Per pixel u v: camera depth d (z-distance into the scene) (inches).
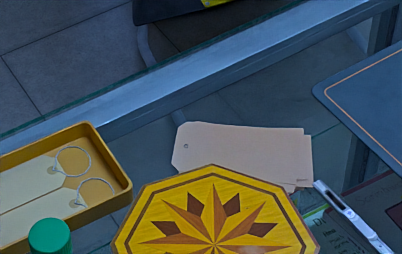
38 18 96.22
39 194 33.91
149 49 87.81
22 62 91.43
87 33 94.04
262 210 28.25
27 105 87.03
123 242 27.68
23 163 35.05
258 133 35.31
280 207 28.29
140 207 28.60
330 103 36.46
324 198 33.01
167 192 28.97
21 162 35.07
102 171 34.60
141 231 27.94
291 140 34.89
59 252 24.48
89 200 33.63
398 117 35.71
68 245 24.73
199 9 90.26
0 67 91.09
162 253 27.32
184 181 29.25
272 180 33.52
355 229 31.93
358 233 31.87
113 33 93.81
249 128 35.55
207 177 29.32
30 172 34.71
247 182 29.08
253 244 27.36
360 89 36.92
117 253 27.41
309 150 34.66
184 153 34.89
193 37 92.65
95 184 34.16
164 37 92.91
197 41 92.18
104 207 32.75
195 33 93.07
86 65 90.57
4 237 32.59
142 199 28.83
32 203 33.62
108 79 88.95
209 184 29.11
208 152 34.82
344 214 32.25
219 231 27.77
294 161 34.10
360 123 35.60
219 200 28.62
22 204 33.64
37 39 93.81
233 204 28.48
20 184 34.31
